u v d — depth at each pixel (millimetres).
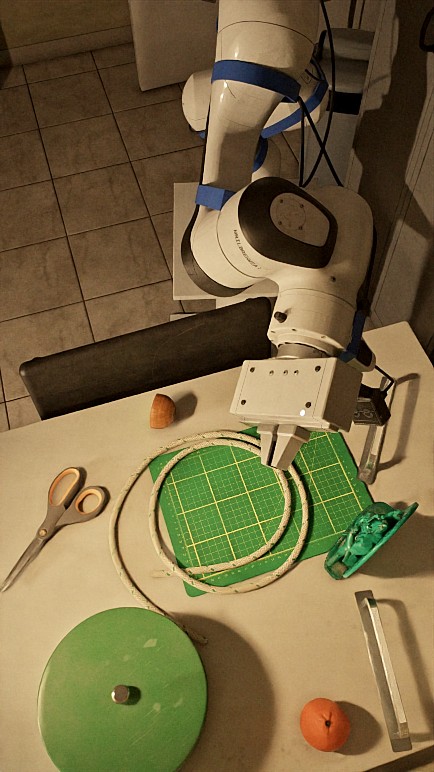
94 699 738
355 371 640
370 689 818
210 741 792
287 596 878
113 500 953
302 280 668
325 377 623
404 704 808
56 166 2402
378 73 1545
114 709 732
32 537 927
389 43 1462
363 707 807
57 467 982
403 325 1102
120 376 1049
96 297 2086
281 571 884
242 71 678
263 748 787
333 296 661
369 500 941
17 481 971
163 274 2127
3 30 2593
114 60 2728
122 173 2376
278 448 655
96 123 2522
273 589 883
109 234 2223
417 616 861
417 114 1429
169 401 982
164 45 2476
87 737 719
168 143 2454
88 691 742
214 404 1032
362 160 1752
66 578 896
